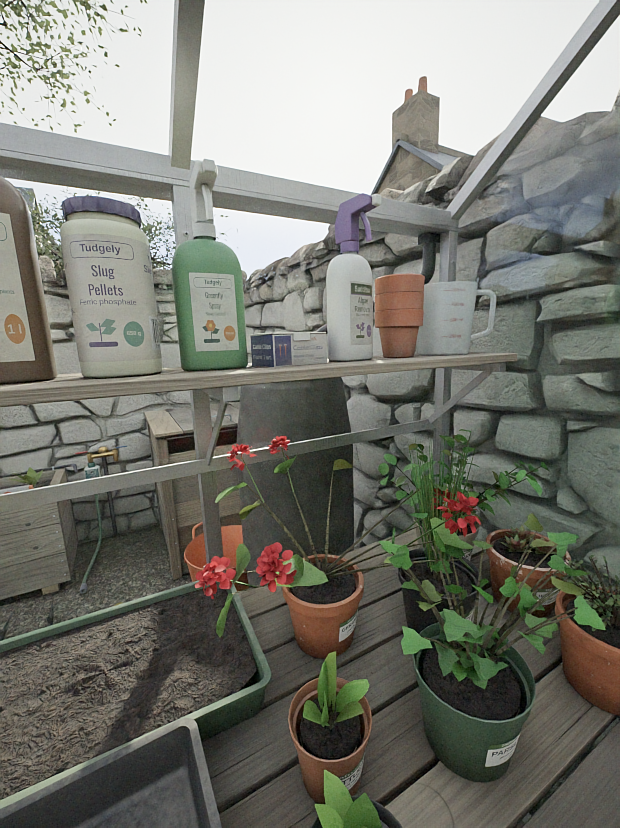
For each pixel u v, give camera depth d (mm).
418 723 450
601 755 409
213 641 528
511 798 373
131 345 429
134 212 428
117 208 408
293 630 601
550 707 463
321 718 352
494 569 635
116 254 407
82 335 419
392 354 665
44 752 390
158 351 468
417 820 359
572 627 461
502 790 380
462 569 609
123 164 517
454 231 844
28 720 421
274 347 522
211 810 329
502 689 394
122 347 424
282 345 530
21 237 386
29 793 345
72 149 487
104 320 413
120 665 489
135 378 414
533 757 409
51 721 417
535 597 407
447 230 838
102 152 503
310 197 660
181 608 597
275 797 381
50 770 371
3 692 456
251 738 438
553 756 409
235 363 514
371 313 625
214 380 430
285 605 659
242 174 597
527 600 400
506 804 369
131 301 424
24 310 393
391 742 429
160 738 393
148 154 530
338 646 541
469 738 367
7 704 439
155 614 583
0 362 386
